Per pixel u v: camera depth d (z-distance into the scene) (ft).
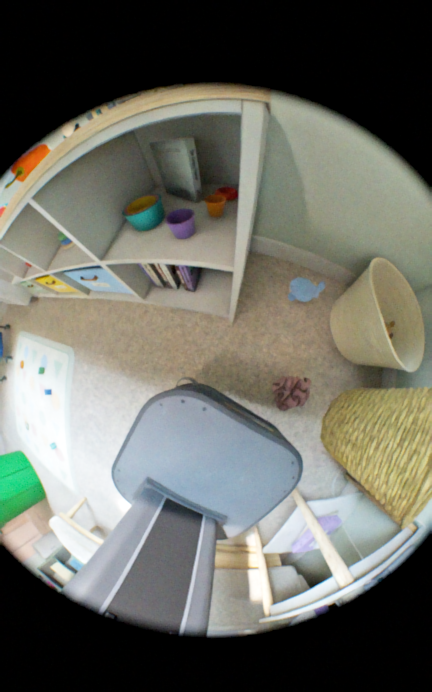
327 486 1.622
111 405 1.956
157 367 1.944
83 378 2.023
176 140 0.302
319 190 0.682
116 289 1.710
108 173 0.441
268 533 1.607
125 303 2.049
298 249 1.644
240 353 1.885
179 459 1.047
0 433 2.370
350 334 1.392
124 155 0.389
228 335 1.911
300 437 1.750
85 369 2.030
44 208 0.248
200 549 0.556
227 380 1.874
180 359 1.930
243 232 0.548
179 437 1.060
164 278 1.546
